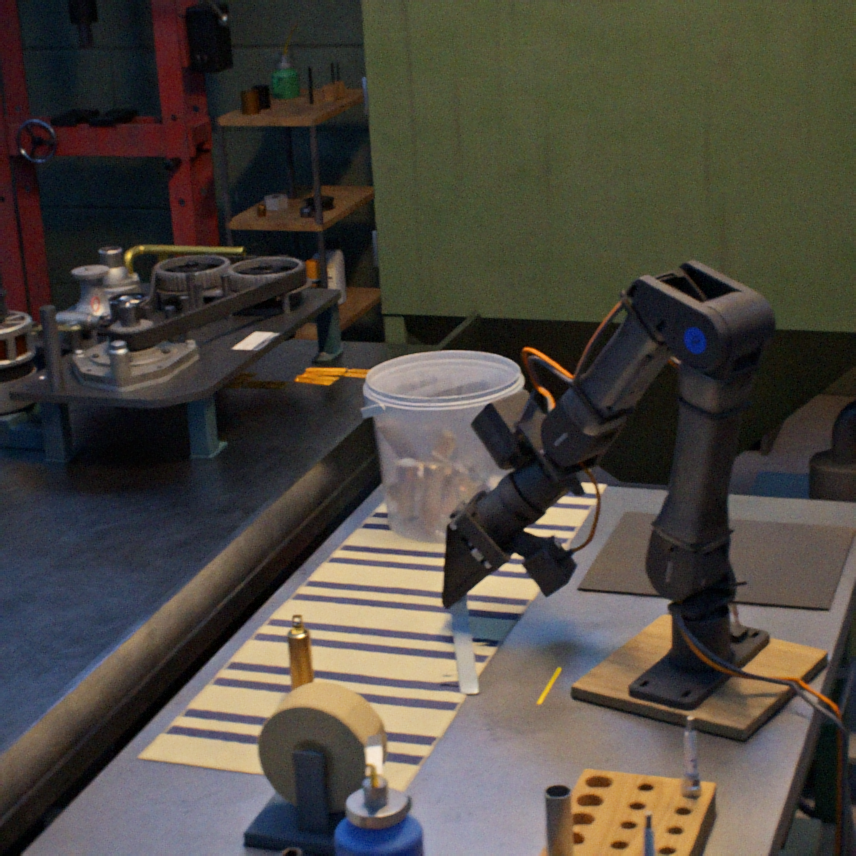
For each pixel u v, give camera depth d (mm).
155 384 2743
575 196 3160
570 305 3224
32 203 5827
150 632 2105
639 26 3036
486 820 1801
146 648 2098
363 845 1637
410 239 3277
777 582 2261
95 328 2966
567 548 2400
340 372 3094
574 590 2280
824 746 2539
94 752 1998
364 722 1752
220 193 5933
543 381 3367
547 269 3216
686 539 1963
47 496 2643
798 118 3003
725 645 2009
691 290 1945
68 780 1949
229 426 2880
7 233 5723
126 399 2689
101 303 3071
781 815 1781
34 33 5958
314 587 2328
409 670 2103
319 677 2098
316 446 2775
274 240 5927
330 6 5625
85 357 2817
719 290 1938
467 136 3185
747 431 3331
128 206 6050
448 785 1866
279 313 3055
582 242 3182
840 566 2294
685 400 1919
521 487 2120
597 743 1928
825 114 2988
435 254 3271
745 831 1757
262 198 5894
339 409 2926
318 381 3058
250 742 1967
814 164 3019
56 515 2573
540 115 3134
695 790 1759
